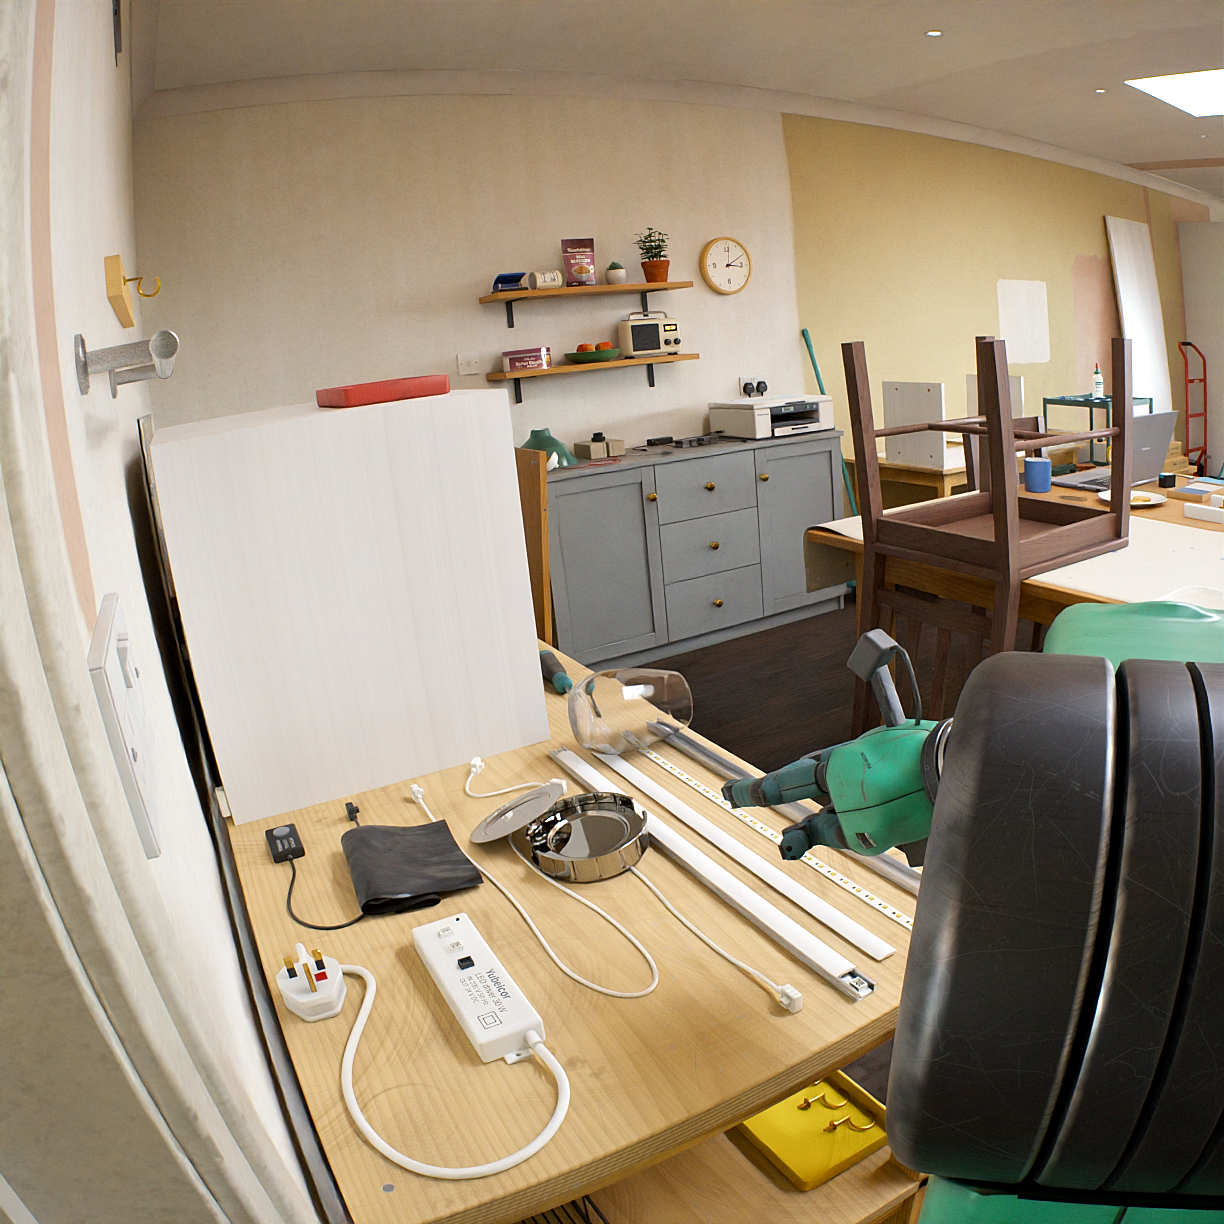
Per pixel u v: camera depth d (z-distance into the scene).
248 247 2.862
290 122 2.819
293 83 2.748
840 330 4.181
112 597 0.416
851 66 3.269
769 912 0.656
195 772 0.943
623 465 3.263
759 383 3.979
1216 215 5.965
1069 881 0.105
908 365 4.439
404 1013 0.585
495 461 0.932
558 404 3.566
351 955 0.654
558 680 1.156
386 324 3.169
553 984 0.612
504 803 0.888
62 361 0.379
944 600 3.941
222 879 0.855
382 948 0.662
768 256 3.905
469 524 0.932
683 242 3.686
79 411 0.440
